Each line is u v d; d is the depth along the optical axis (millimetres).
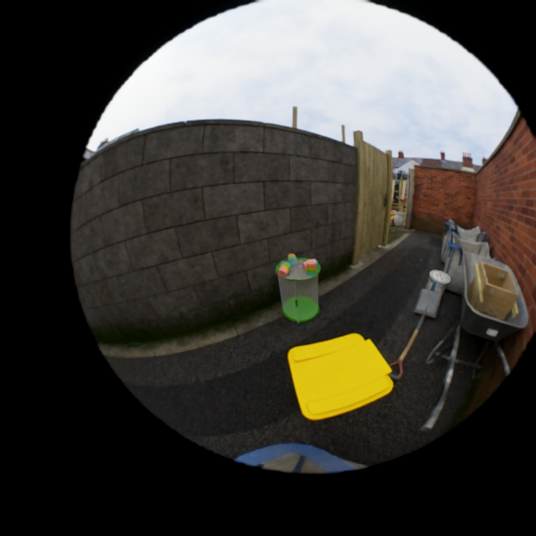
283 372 677
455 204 2826
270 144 986
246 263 1099
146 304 544
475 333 349
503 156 489
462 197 2607
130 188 397
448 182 2844
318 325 1105
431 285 1218
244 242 1056
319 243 1575
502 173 634
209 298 929
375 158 1983
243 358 736
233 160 854
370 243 2392
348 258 2017
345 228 1812
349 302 1369
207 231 855
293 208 1271
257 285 1202
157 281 628
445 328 796
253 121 834
